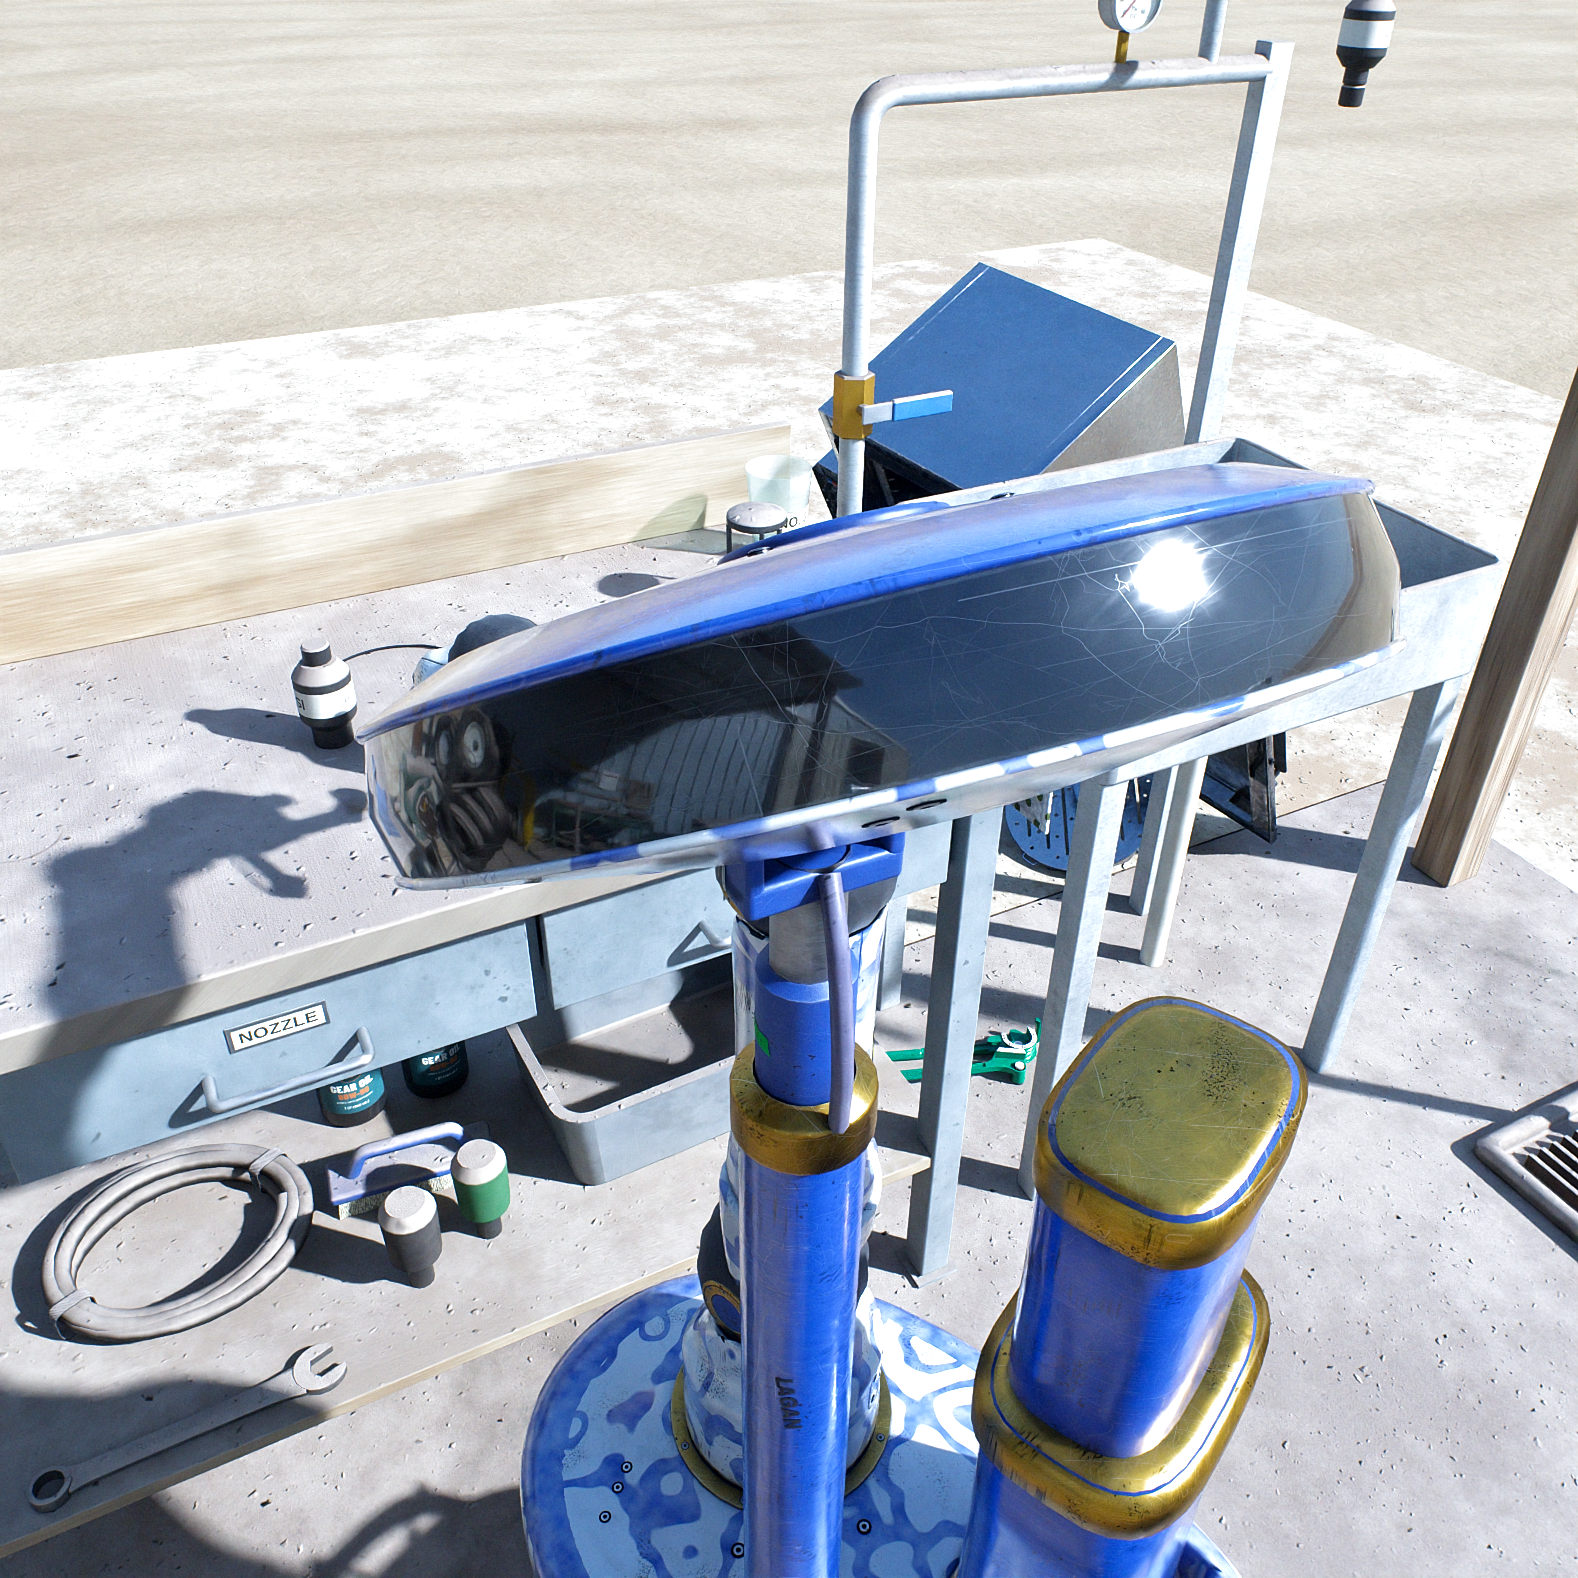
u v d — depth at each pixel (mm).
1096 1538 683
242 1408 1447
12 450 4373
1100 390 2587
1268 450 2028
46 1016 1026
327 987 1177
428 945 1148
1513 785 2914
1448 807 2561
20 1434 1431
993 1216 1978
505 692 280
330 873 1172
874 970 726
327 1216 1662
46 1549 1577
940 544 263
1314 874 2649
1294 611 278
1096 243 6850
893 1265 1908
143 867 1176
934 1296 1868
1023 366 2684
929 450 2641
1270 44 1758
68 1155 1142
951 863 1504
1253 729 1645
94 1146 1150
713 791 262
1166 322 5725
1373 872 1996
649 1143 1701
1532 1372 1786
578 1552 911
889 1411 989
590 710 269
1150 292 6108
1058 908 2554
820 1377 601
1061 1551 703
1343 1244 1946
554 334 5473
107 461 4307
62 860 1182
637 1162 1712
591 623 285
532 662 279
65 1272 1548
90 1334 1495
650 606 278
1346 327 5700
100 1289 1575
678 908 1321
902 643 254
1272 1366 1788
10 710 1382
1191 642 264
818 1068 501
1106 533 260
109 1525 1601
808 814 259
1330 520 294
